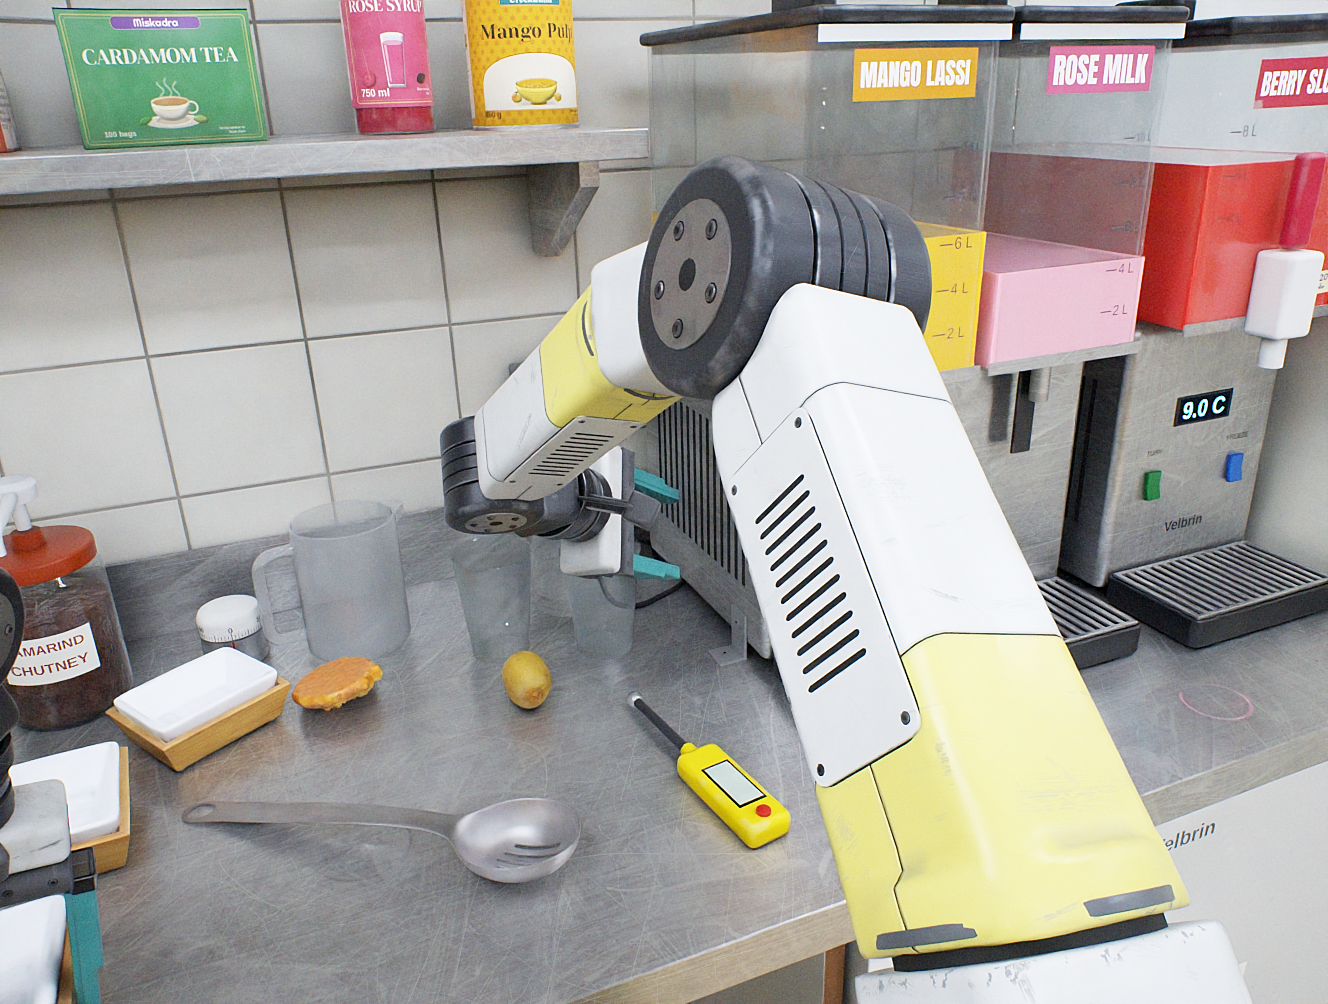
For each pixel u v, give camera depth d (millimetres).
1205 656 995
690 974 674
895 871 314
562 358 579
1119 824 309
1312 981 1094
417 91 877
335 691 922
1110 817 309
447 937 690
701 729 903
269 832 794
